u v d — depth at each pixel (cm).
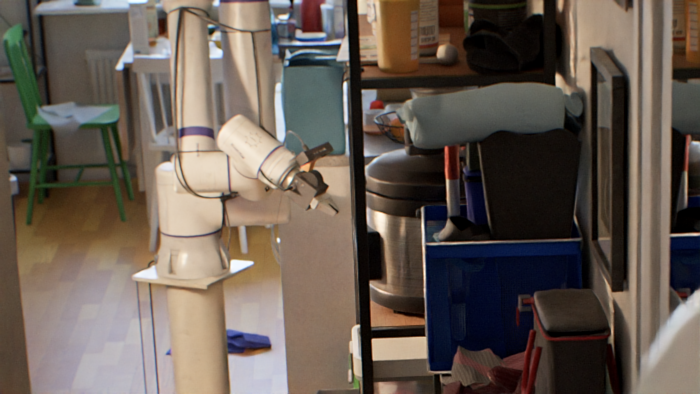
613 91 285.0
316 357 604.3
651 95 258.9
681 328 93.7
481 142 336.4
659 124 259.6
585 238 344.6
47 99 939.8
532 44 361.8
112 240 847.8
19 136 948.1
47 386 668.5
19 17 929.6
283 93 579.9
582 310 301.9
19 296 318.6
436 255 334.4
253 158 484.1
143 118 850.4
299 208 588.4
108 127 863.7
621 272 294.1
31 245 842.3
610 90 286.0
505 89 331.9
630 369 296.4
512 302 339.0
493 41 361.2
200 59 501.0
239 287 776.8
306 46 822.7
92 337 719.1
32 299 766.2
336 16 879.5
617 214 291.1
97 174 955.9
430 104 328.8
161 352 701.1
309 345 602.8
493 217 333.9
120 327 729.9
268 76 516.7
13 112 944.1
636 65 266.0
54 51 936.1
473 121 328.3
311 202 483.5
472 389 332.2
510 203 333.4
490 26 374.0
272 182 481.5
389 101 662.1
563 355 296.2
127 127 849.3
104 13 932.0
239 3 508.8
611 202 290.5
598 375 298.3
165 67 798.7
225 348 538.3
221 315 534.2
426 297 336.8
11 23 930.2
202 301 528.5
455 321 353.5
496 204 333.3
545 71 363.9
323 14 870.2
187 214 519.6
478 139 330.1
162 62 798.3
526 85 332.6
